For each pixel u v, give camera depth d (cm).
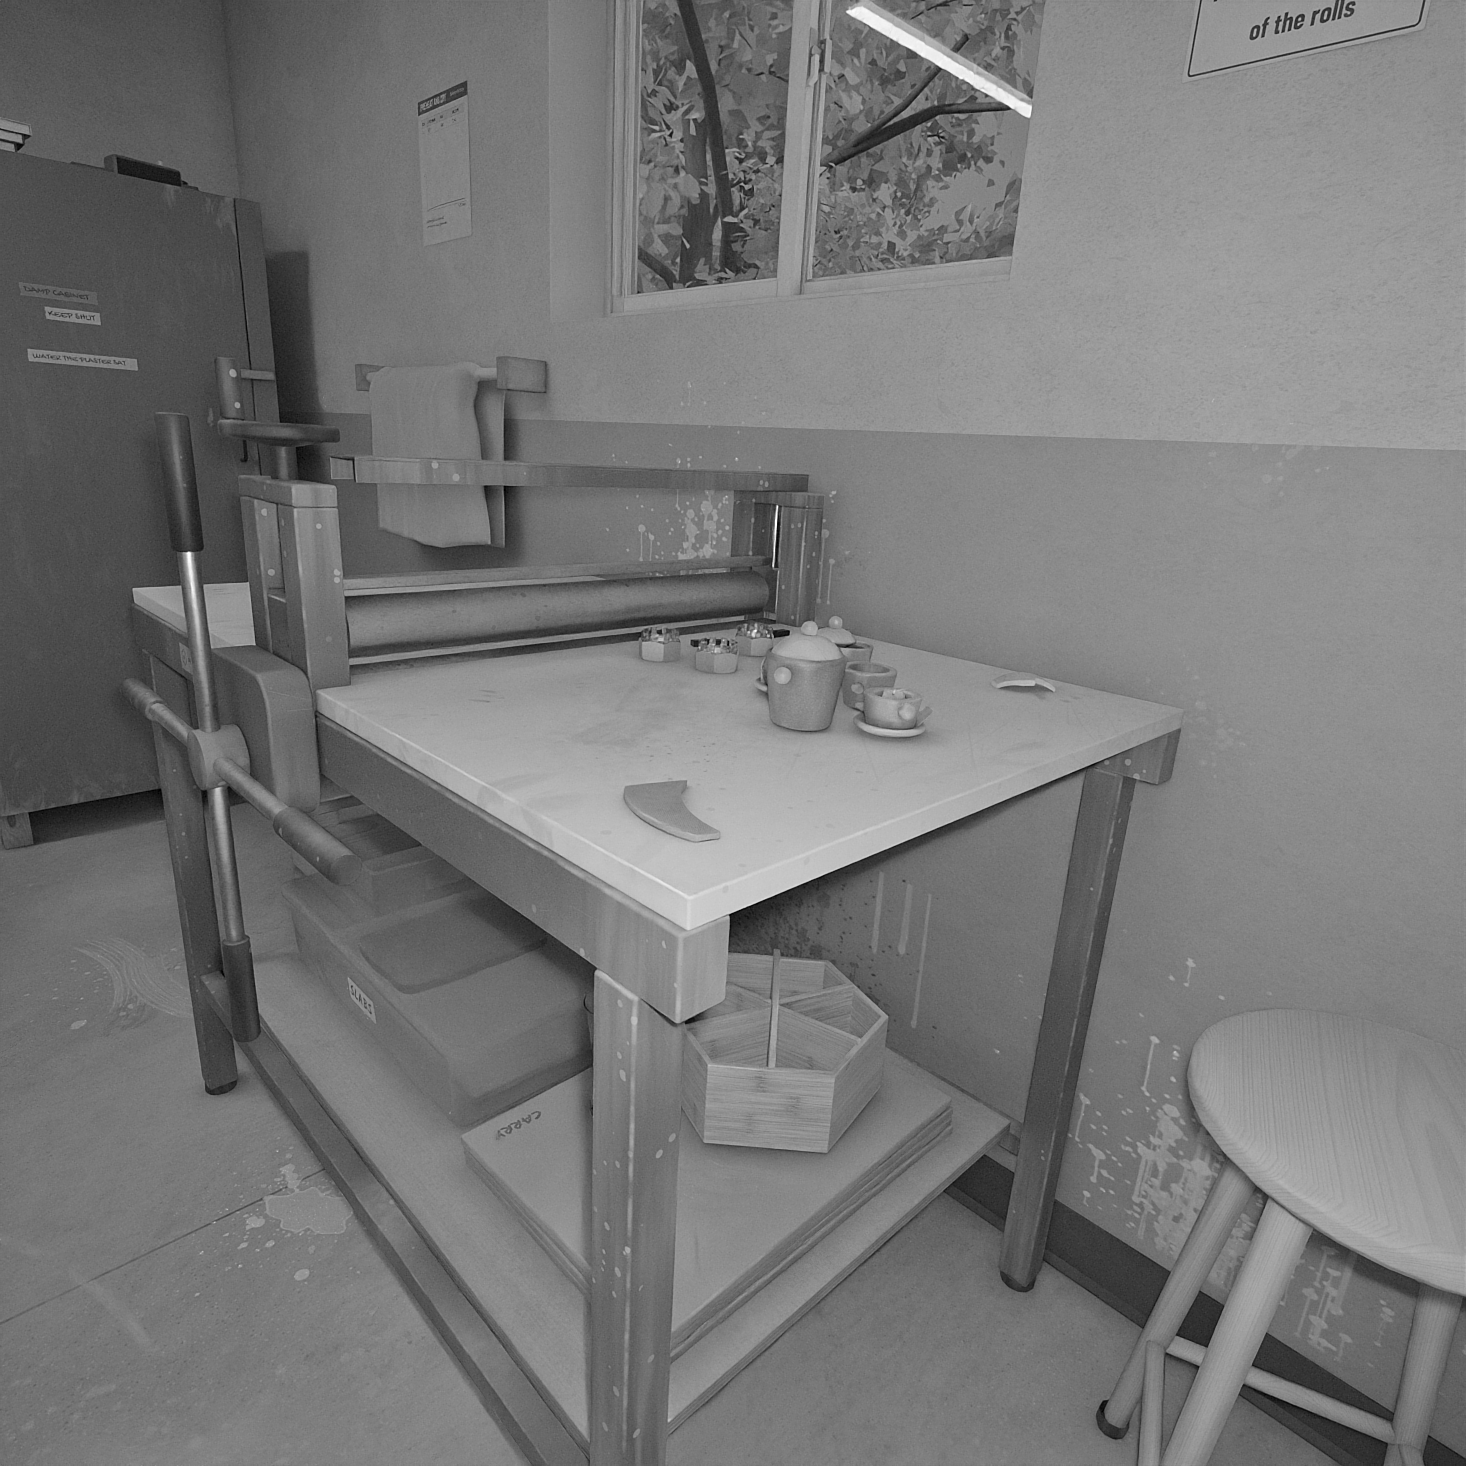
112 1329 114.0
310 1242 127.8
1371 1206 64.8
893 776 73.7
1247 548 98.2
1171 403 101.1
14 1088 153.4
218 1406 105.8
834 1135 108.1
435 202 200.5
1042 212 107.5
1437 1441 99.7
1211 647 102.5
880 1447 105.7
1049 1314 123.6
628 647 114.9
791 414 139.7
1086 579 111.3
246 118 264.9
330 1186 137.4
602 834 59.5
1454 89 80.3
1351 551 91.5
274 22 241.6
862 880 145.6
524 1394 85.9
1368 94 84.5
